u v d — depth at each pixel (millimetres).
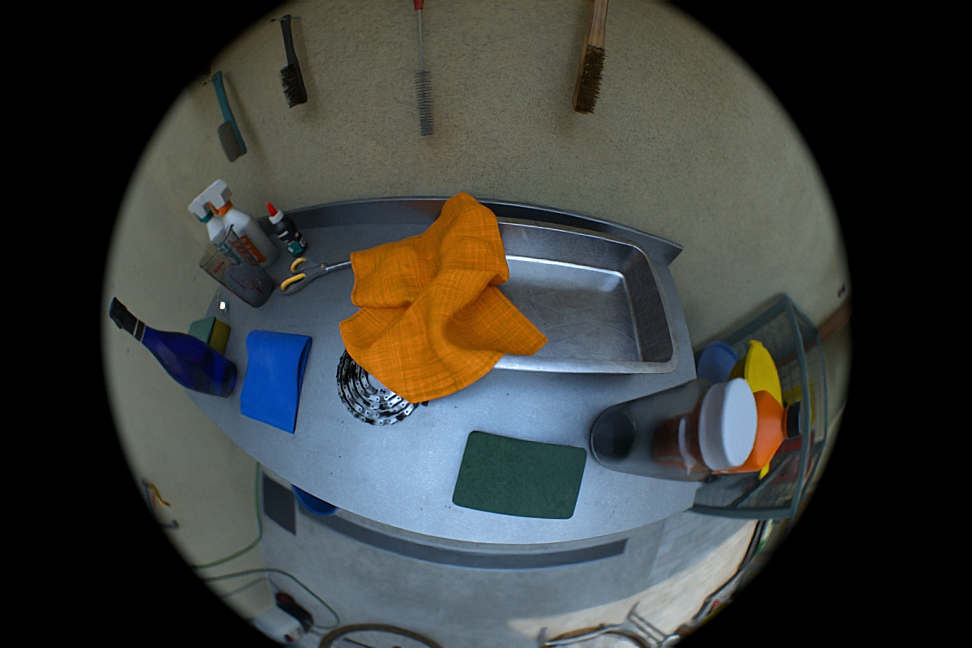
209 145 145
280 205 390
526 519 209
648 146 218
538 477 209
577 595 555
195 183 213
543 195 362
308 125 226
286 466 218
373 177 352
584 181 316
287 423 242
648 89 133
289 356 268
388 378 261
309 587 459
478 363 223
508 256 366
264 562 445
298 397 264
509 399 277
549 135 257
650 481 216
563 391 280
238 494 580
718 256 344
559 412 269
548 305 330
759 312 439
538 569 683
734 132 98
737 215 228
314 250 389
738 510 230
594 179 307
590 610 462
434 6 73
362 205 368
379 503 213
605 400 273
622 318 323
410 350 273
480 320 317
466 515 213
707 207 258
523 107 223
